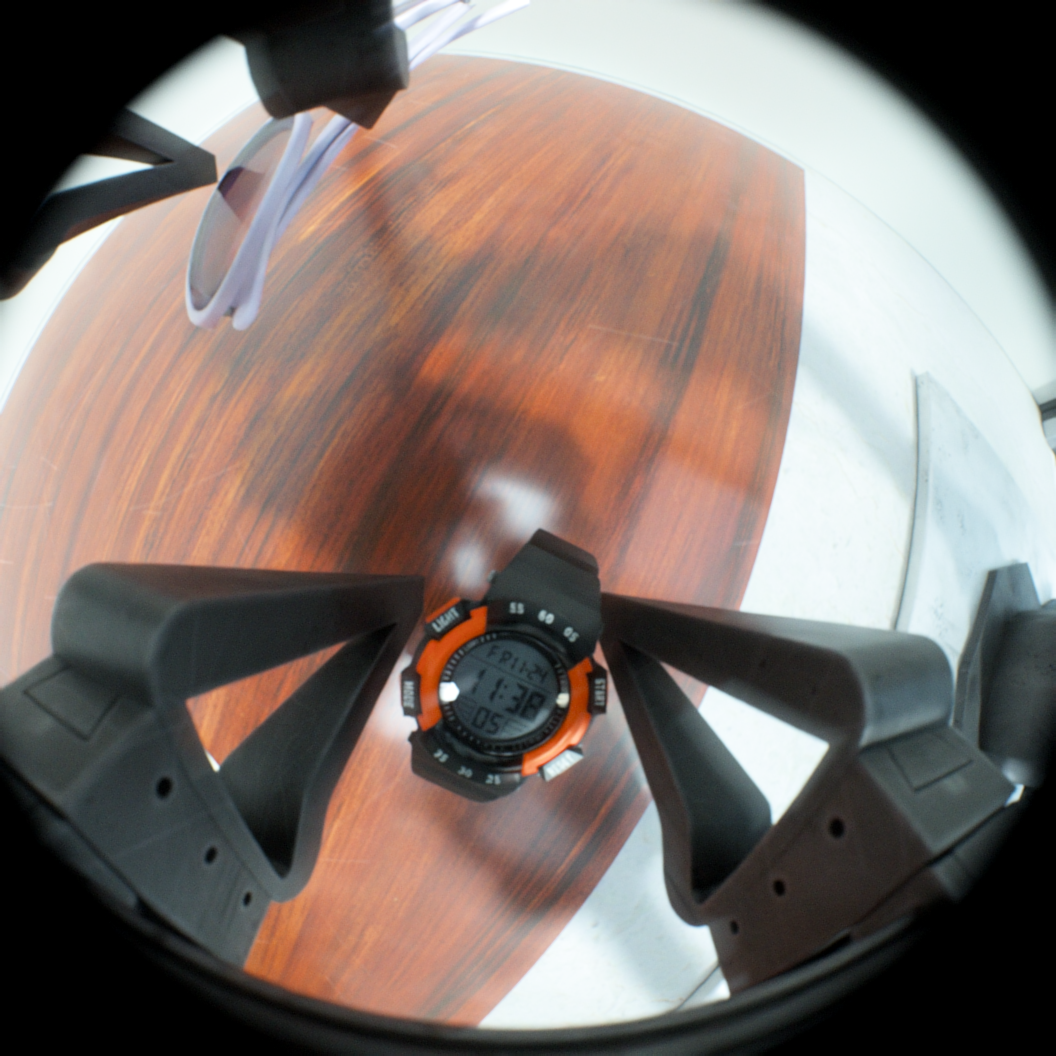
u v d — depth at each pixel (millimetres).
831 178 218
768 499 159
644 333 167
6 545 127
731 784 51
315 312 160
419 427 154
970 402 191
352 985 109
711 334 170
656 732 62
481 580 147
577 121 198
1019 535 163
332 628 53
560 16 168
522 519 151
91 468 141
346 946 115
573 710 74
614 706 142
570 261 172
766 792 140
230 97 183
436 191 177
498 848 131
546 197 179
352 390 155
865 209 220
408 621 89
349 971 111
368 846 127
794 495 162
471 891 126
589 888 129
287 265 164
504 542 149
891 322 191
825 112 159
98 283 160
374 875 124
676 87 211
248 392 152
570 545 102
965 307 217
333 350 157
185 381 152
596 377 162
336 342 158
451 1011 109
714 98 205
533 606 76
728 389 166
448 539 148
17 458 136
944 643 144
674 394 163
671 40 162
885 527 164
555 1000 116
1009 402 203
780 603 154
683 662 57
